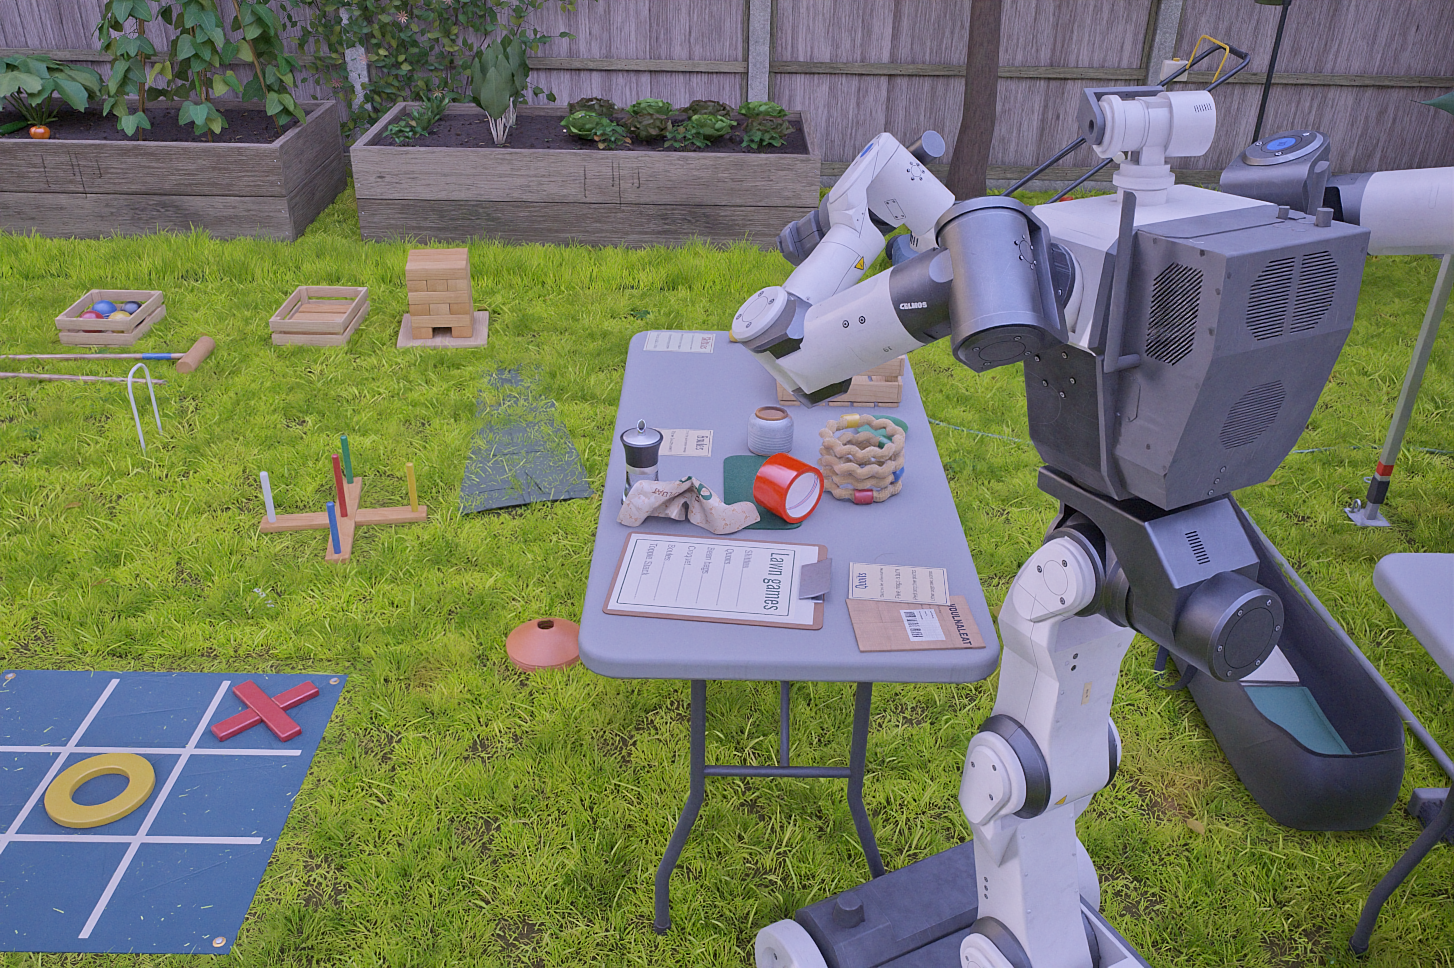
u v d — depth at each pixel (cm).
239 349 438.2
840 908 194.9
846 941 193.4
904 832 242.6
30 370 423.2
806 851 235.6
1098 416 130.3
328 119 587.8
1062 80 612.6
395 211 535.3
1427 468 376.8
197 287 496.8
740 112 582.4
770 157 524.2
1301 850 241.1
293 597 306.0
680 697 278.0
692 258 520.0
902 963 195.2
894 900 203.4
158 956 213.8
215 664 284.5
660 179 528.7
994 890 180.0
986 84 555.4
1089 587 143.1
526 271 514.7
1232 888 231.3
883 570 189.3
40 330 447.9
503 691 274.2
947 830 243.8
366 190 530.8
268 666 284.4
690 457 220.7
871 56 607.3
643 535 196.5
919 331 127.1
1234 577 133.8
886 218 152.0
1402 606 186.8
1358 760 236.4
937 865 210.3
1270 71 544.9
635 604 179.7
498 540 331.1
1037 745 162.7
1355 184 134.0
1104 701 162.3
